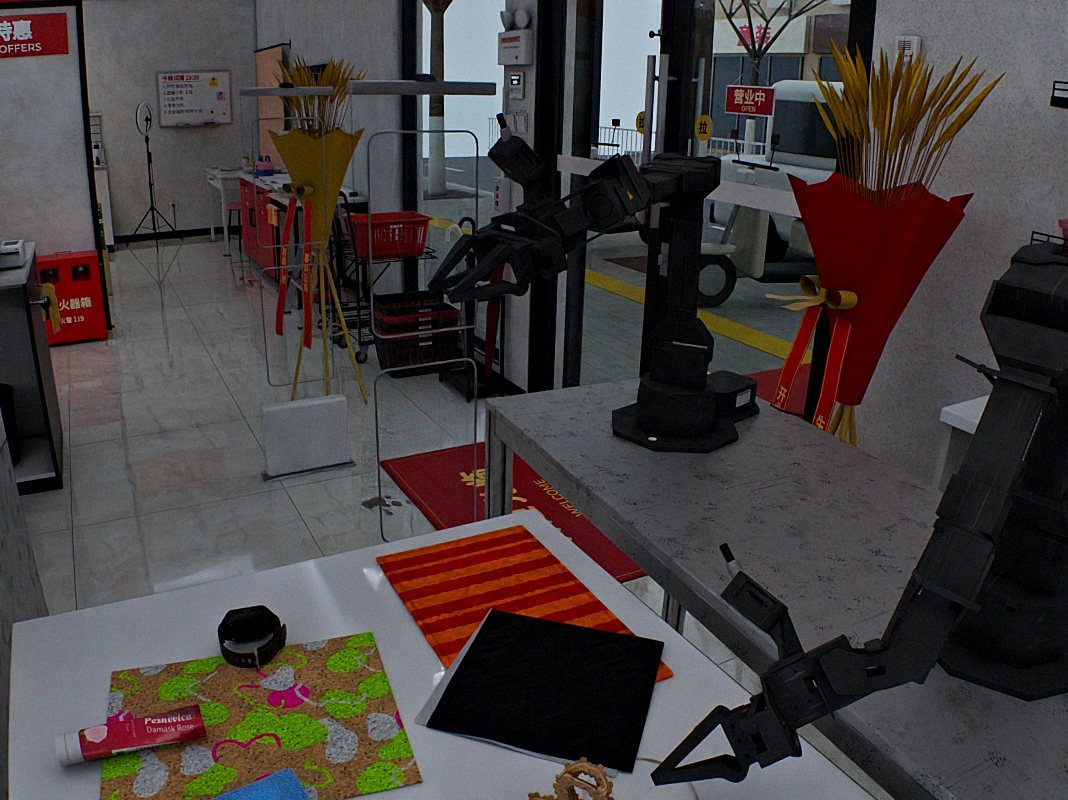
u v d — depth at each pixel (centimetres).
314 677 81.6
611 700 79.3
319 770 69.6
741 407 142.4
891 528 105.7
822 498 113.8
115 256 755.9
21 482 299.4
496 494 151.0
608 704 78.8
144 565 260.6
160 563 262.3
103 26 744.7
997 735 68.5
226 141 842.8
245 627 85.3
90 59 749.6
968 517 57.1
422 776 70.0
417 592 96.4
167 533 280.7
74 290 475.4
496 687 80.7
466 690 80.1
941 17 180.3
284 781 66.7
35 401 327.3
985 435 58.8
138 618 89.5
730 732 58.3
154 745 69.2
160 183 824.1
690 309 127.8
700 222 122.2
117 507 296.5
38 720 72.6
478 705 78.1
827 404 179.9
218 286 637.0
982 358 188.3
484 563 103.0
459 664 83.9
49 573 252.2
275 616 86.2
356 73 555.7
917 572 58.1
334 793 67.2
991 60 171.4
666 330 130.5
